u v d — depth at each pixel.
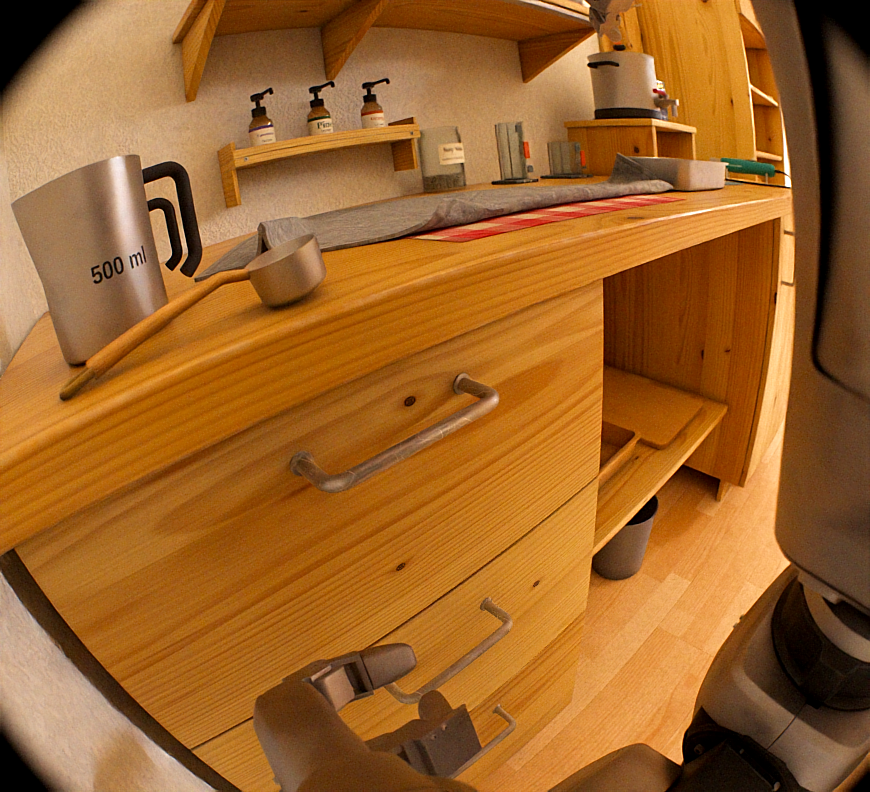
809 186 0.073
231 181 0.663
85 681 0.215
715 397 1.223
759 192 0.786
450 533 0.399
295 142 0.680
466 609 0.451
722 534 1.212
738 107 1.182
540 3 0.654
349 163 0.847
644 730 0.777
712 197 0.611
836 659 0.132
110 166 0.194
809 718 0.135
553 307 0.401
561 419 0.457
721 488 1.305
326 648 0.345
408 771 0.124
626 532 1.059
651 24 1.232
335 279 0.286
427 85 0.887
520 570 0.494
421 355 0.325
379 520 0.344
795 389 0.101
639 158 0.694
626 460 1.034
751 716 0.157
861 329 0.070
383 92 0.832
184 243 0.699
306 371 0.229
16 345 0.391
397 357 0.263
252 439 0.262
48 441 0.152
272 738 0.155
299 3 0.539
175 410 0.190
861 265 0.066
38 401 0.188
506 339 0.375
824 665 0.136
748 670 0.169
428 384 0.337
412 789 0.108
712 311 1.134
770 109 1.452
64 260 0.195
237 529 0.270
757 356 1.076
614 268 0.375
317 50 0.711
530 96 1.075
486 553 0.443
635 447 1.091
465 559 0.424
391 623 0.386
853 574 0.103
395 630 0.394
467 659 0.409
